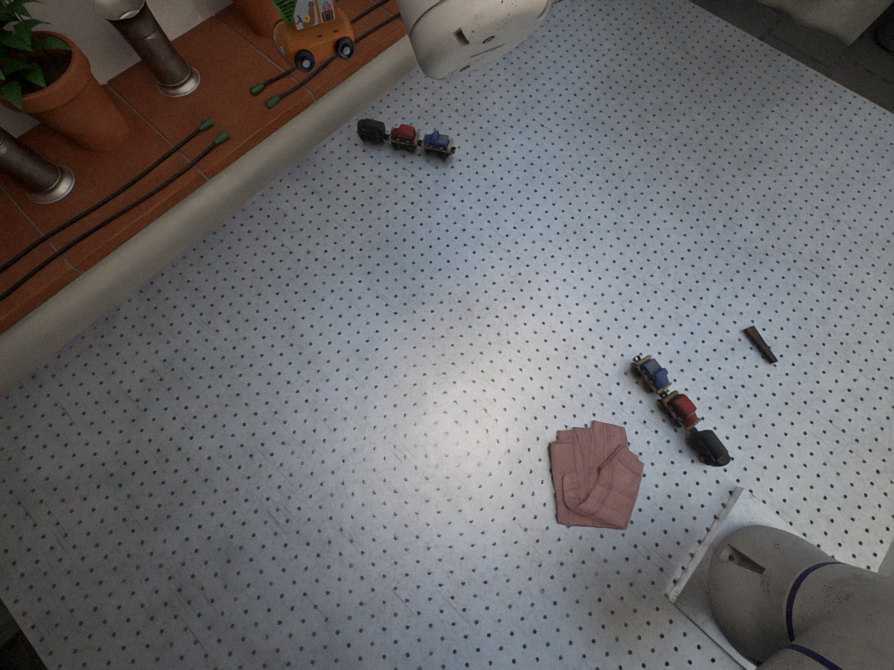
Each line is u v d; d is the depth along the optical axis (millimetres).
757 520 574
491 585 559
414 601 552
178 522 579
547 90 844
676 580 564
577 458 604
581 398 642
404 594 554
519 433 624
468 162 784
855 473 612
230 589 554
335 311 683
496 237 732
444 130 808
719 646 531
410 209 749
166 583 555
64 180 663
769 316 691
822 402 645
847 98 848
